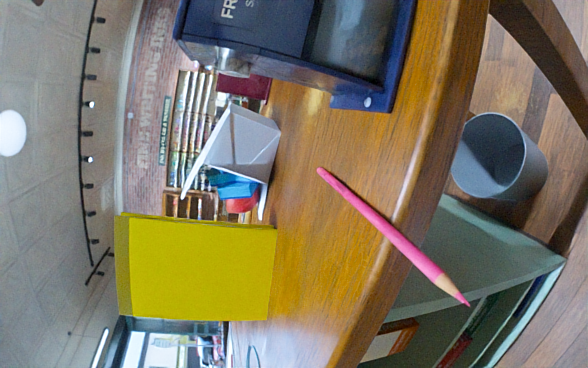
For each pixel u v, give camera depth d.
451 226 0.512
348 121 0.195
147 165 4.711
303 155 0.290
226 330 3.105
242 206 0.485
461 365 0.490
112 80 3.535
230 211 0.501
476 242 0.441
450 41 0.102
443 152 0.125
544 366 0.488
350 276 0.168
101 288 3.799
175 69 4.211
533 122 0.653
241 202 0.481
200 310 0.333
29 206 1.885
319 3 0.170
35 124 1.825
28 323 1.712
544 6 0.146
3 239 1.461
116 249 0.283
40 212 2.096
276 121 0.455
